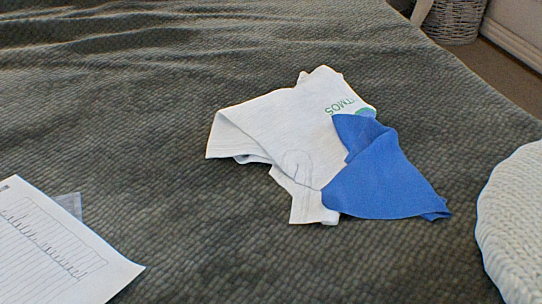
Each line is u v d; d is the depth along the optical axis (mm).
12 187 774
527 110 1971
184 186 775
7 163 817
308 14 1190
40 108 923
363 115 846
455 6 2232
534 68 2131
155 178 789
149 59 1046
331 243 692
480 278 649
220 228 713
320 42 1091
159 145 846
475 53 2281
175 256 678
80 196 761
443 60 1028
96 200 755
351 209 719
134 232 710
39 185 779
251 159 797
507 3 2213
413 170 772
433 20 2293
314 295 631
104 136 864
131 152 834
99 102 937
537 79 2122
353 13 1189
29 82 984
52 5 1207
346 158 780
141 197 758
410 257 673
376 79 987
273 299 628
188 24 1160
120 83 983
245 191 765
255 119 841
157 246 691
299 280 648
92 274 655
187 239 699
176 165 810
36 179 789
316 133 821
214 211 736
